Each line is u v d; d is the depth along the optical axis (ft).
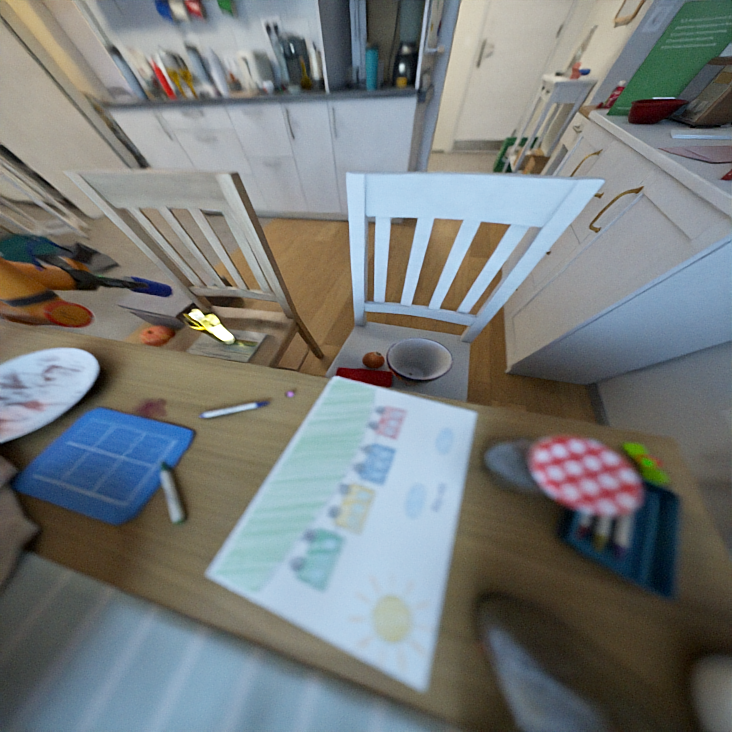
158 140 6.105
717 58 2.233
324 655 0.573
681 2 3.817
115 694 0.548
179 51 5.543
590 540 0.677
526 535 0.695
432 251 6.015
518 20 7.932
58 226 8.138
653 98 2.670
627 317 2.080
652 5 3.889
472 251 5.929
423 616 0.604
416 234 1.527
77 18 6.526
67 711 0.537
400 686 0.539
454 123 10.599
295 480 0.813
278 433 0.920
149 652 0.585
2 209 9.490
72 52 7.084
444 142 11.315
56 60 6.858
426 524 0.721
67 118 6.968
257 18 4.853
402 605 0.617
